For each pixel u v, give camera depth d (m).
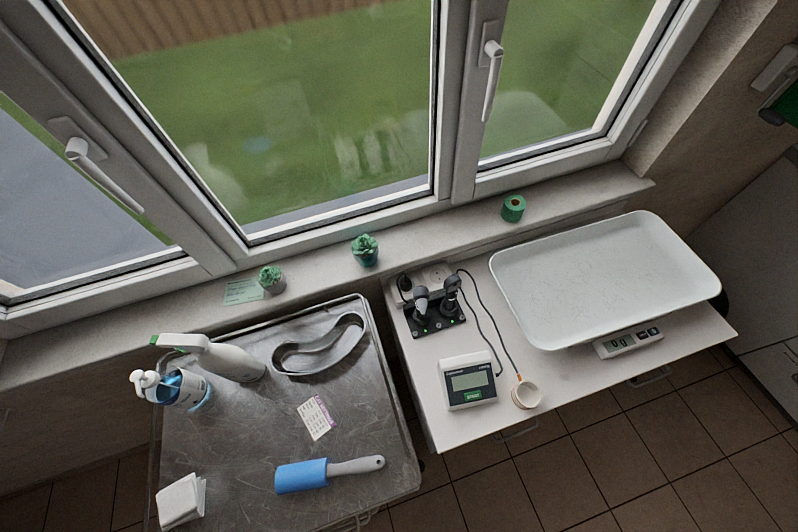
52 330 0.800
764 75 0.729
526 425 1.502
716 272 1.485
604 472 1.391
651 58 0.732
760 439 1.421
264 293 0.822
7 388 0.731
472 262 0.976
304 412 0.726
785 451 1.393
